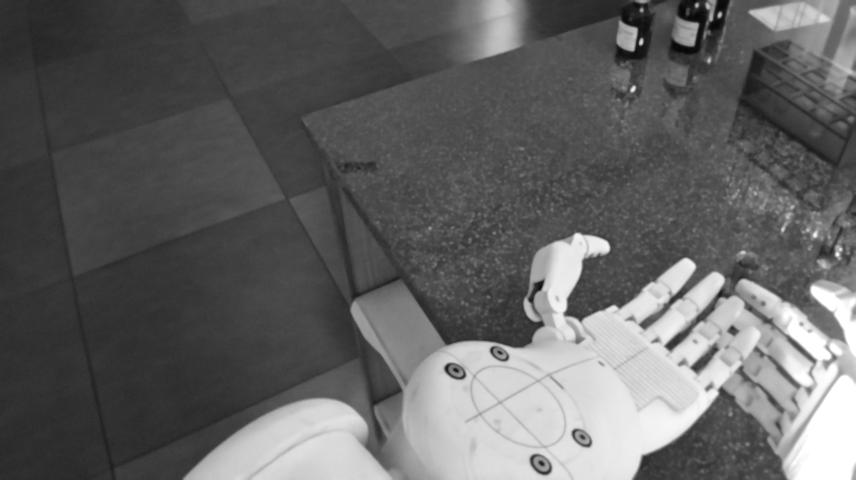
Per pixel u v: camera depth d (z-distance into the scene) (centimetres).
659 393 35.2
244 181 206.8
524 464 22.7
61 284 176.7
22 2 296.7
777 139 74.9
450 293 59.1
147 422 147.8
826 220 65.5
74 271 180.0
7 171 210.6
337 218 85.9
